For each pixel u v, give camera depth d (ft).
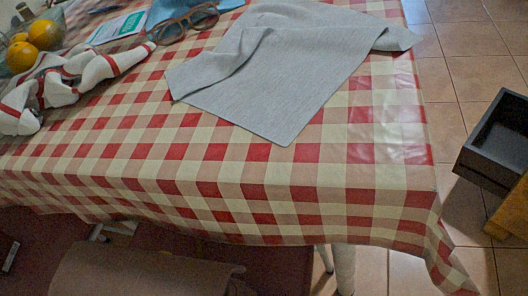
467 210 3.035
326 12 1.448
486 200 3.035
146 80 1.499
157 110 1.312
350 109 1.021
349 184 0.851
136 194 1.185
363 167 0.869
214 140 1.101
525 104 2.715
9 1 3.107
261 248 1.785
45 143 1.405
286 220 1.061
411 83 1.022
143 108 1.351
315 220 1.028
